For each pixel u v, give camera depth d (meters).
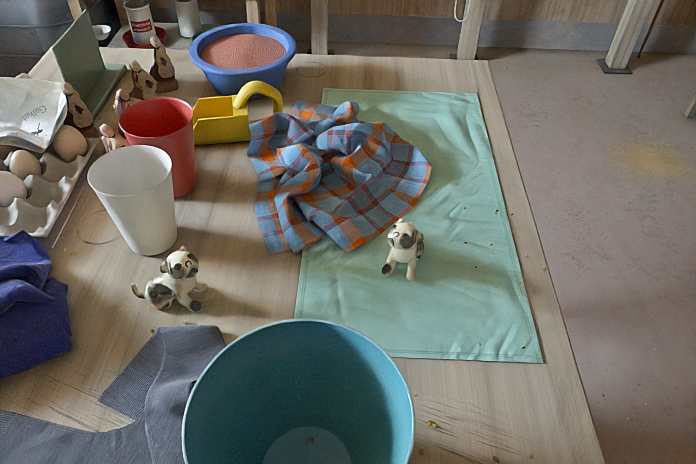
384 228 0.746
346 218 0.724
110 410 0.559
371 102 0.970
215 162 0.846
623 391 1.509
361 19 2.834
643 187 2.123
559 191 2.098
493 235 0.743
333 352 0.514
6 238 0.692
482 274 0.694
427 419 0.558
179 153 0.726
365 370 0.504
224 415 0.492
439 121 0.933
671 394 1.505
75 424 0.548
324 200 0.774
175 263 0.596
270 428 0.531
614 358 1.582
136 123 0.750
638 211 2.026
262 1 2.788
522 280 0.688
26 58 2.487
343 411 0.532
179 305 0.653
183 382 0.551
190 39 2.578
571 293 1.748
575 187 2.116
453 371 0.597
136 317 0.640
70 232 0.735
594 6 2.745
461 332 0.632
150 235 0.674
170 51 1.091
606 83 2.672
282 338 0.505
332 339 0.505
